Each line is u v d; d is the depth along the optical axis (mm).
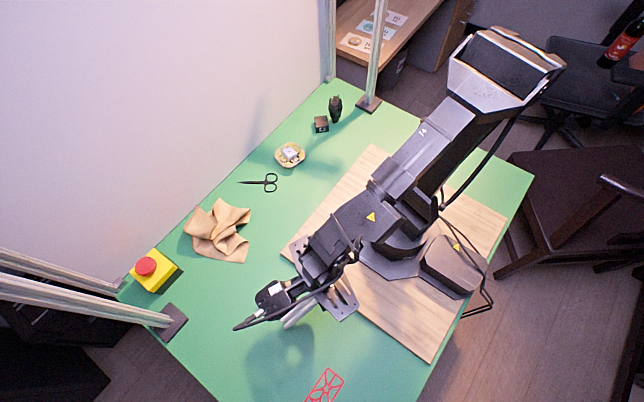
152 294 681
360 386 591
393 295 651
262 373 606
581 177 1219
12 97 374
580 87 1405
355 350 619
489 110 333
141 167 580
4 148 395
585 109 1375
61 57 392
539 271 1495
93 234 573
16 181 425
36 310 1032
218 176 784
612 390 1270
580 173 1227
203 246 718
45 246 509
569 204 1168
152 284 637
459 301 641
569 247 1094
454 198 530
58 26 374
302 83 870
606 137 1837
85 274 607
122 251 654
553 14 1895
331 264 391
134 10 431
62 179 474
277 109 838
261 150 848
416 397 580
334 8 772
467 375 1309
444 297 646
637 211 1147
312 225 728
